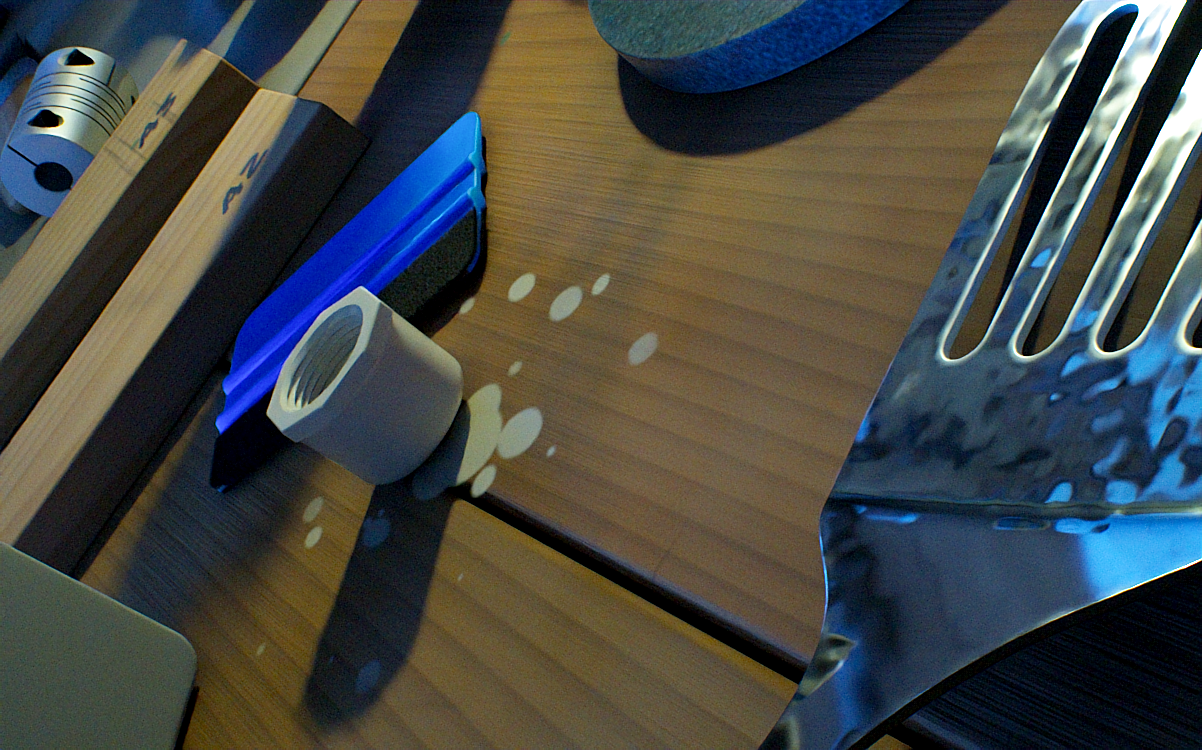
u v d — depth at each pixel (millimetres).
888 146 373
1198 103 302
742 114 424
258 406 525
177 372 578
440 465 438
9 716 432
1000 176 329
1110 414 272
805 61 412
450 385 438
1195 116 301
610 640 352
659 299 407
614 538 369
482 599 393
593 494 384
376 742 394
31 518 568
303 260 578
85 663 450
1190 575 239
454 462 434
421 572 419
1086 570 250
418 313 484
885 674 254
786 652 315
